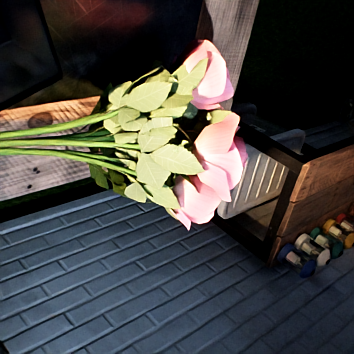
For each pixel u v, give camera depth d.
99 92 0.472
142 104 0.394
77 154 0.395
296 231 1.601
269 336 1.387
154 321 1.355
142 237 1.660
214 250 1.675
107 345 1.256
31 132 0.373
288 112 2.649
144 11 0.460
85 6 0.413
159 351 1.274
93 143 0.388
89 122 0.392
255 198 1.768
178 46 0.515
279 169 1.782
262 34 2.125
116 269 1.505
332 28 2.506
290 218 1.505
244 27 0.574
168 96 0.398
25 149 0.373
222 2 0.527
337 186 1.652
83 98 0.466
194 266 1.588
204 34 0.533
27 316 1.285
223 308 1.447
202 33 0.530
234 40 0.574
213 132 0.390
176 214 0.436
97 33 0.436
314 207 1.601
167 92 0.393
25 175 0.462
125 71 0.481
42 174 0.476
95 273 1.471
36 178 0.473
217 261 1.629
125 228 1.685
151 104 0.394
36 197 1.702
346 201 1.804
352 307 1.561
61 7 0.399
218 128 0.392
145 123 0.390
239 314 1.440
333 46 2.636
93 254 1.539
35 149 0.377
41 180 0.479
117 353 1.242
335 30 2.556
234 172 0.389
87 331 1.280
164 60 0.511
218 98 0.412
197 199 0.425
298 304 1.525
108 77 0.470
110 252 1.565
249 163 1.603
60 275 1.439
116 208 1.777
